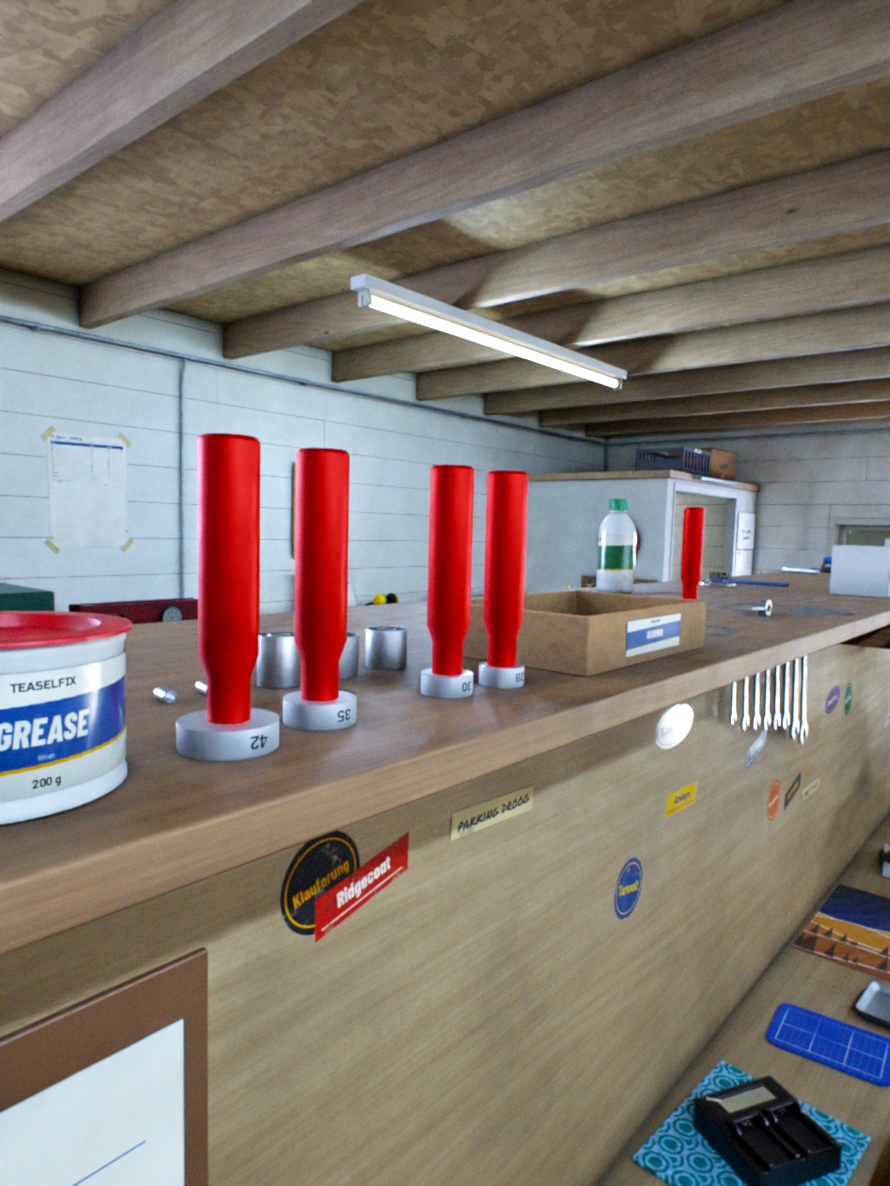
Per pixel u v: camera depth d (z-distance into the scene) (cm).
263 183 190.8
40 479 275.7
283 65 141.6
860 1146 102.9
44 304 272.3
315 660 35.9
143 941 46.1
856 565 130.7
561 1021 86.2
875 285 222.2
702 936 118.3
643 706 48.1
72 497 284.6
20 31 133.7
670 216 198.0
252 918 52.2
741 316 247.0
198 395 320.9
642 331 269.1
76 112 147.9
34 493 274.5
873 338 276.8
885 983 141.7
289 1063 55.7
